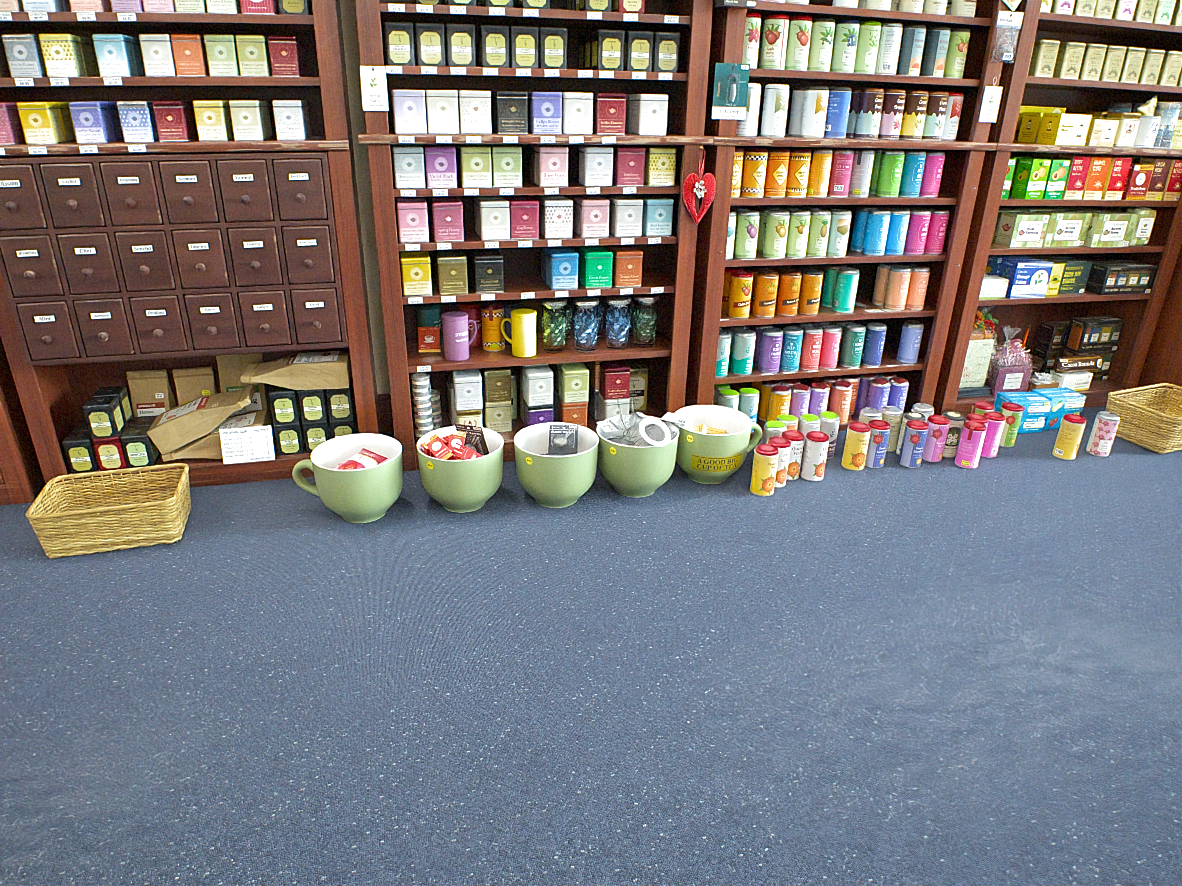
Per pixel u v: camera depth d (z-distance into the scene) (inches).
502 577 69.66
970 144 88.95
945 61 87.35
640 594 67.62
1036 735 52.66
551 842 44.60
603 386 92.97
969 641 62.15
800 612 65.54
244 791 47.34
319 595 66.56
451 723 53.14
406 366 83.97
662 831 45.41
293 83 71.54
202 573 69.20
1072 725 53.52
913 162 90.72
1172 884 42.03
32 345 73.06
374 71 70.93
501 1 72.86
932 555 74.19
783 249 91.03
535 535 76.51
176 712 53.34
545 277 88.66
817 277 93.69
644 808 46.91
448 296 82.79
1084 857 43.75
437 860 43.34
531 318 86.79
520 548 74.24
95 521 70.03
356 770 49.15
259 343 78.50
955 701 55.75
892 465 92.83
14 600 64.68
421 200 80.98
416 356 88.26
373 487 74.84
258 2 68.53
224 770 48.80
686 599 67.04
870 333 99.66
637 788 48.31
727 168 83.76
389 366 83.49
